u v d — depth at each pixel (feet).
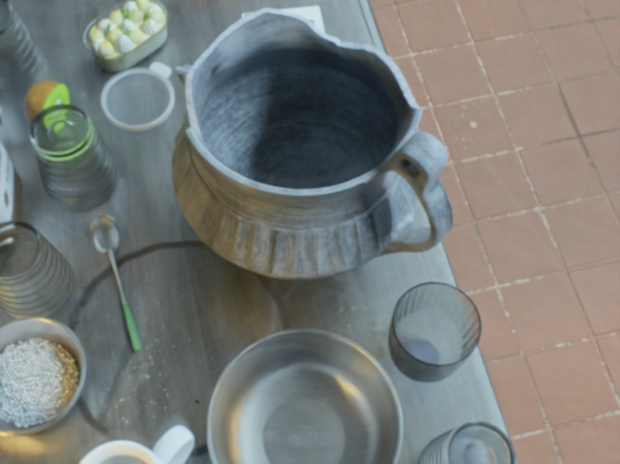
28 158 3.114
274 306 2.889
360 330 2.860
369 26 3.705
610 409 5.694
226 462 2.568
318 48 2.685
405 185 2.547
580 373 5.797
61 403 2.690
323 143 3.038
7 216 2.835
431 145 2.142
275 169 3.057
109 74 3.283
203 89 2.495
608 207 6.363
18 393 2.699
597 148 6.584
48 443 2.672
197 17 3.414
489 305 5.995
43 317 2.700
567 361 5.832
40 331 2.757
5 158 2.863
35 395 2.691
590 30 7.082
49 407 2.680
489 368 5.800
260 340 2.593
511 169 6.480
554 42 7.018
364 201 2.425
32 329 2.746
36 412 2.684
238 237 2.492
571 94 6.793
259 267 2.549
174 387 2.760
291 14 2.556
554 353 5.855
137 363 2.791
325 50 2.688
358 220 2.454
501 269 6.120
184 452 2.453
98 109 3.213
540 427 5.632
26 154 3.121
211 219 2.524
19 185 3.014
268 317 2.872
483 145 6.567
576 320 5.967
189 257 2.960
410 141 2.167
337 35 3.394
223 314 2.872
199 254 2.965
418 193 2.243
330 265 2.537
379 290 2.925
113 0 3.440
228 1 3.454
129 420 2.710
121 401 2.735
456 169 6.469
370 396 2.693
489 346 5.864
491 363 5.818
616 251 6.206
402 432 2.486
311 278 2.579
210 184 2.462
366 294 2.917
